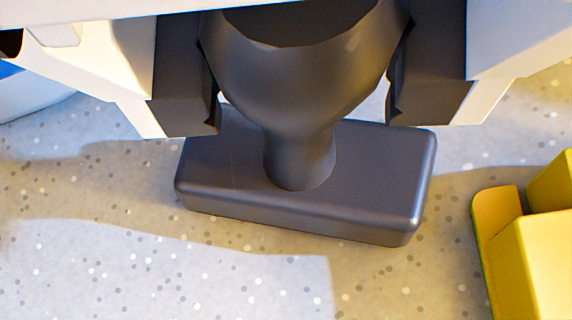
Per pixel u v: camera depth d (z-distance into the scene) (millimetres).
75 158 149
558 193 107
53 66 71
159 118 88
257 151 116
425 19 73
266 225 133
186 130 92
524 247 101
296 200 112
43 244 146
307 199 111
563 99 123
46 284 144
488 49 67
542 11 60
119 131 147
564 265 99
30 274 145
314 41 62
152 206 141
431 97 76
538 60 64
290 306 128
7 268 147
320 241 129
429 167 108
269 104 70
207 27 70
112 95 80
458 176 125
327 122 76
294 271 129
